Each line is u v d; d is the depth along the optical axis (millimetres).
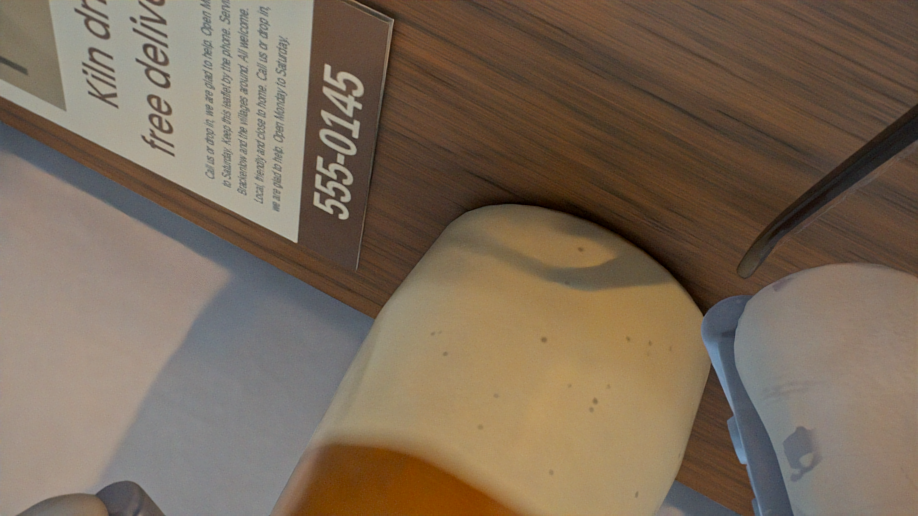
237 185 382
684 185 304
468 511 285
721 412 363
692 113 287
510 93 307
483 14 292
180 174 391
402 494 286
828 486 77
